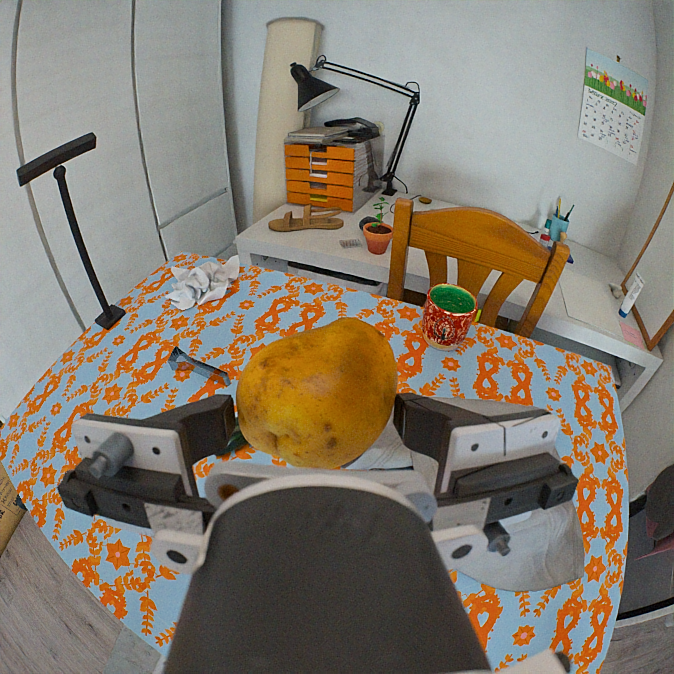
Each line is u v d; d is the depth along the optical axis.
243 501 0.057
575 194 0.985
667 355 0.585
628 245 0.917
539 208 1.106
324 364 0.141
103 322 0.569
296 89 0.973
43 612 0.460
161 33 0.662
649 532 0.365
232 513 0.055
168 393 0.464
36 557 0.652
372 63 0.982
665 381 0.571
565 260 0.522
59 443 0.367
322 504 0.053
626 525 0.270
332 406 0.133
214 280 0.670
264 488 0.059
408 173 1.266
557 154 0.923
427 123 1.086
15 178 0.477
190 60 0.866
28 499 0.278
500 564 0.260
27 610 0.415
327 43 0.967
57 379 0.463
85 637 0.473
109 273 0.973
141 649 0.320
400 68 0.960
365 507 0.054
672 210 0.545
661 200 0.633
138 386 0.470
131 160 0.880
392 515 0.054
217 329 0.574
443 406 0.140
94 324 0.582
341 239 0.958
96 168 0.756
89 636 0.486
